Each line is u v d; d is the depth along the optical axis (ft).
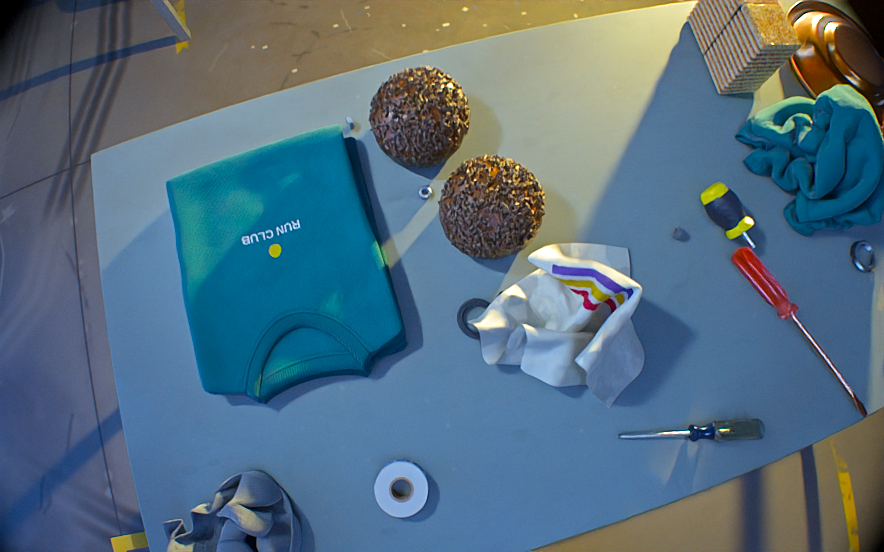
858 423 4.398
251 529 1.693
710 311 2.019
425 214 2.118
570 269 1.804
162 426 1.964
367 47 5.251
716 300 2.028
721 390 1.957
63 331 4.708
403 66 2.258
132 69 5.284
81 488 4.407
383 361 2.002
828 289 2.028
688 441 1.921
